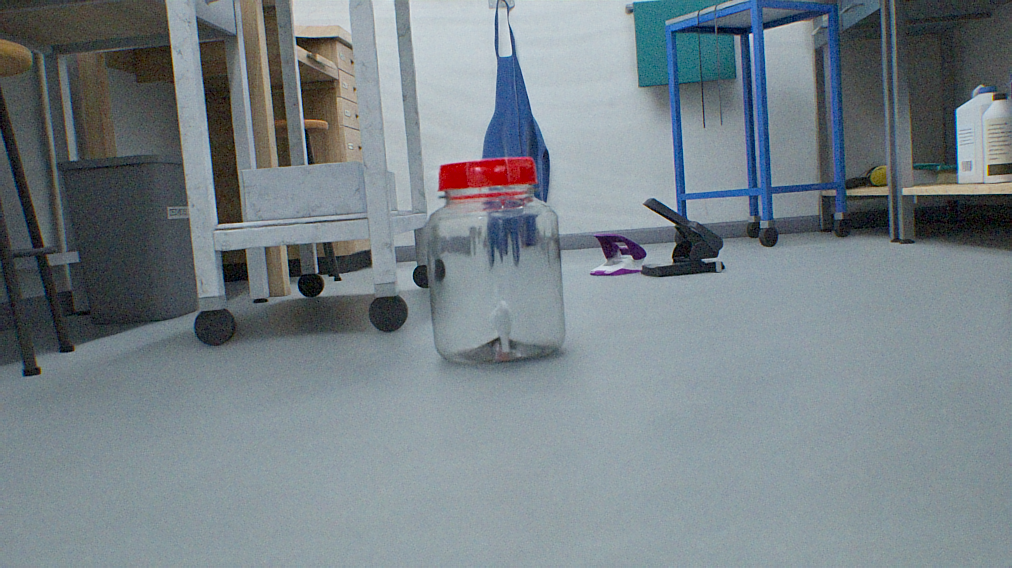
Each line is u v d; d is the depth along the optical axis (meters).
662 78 3.707
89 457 0.897
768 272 2.222
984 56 3.404
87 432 1.012
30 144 2.432
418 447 0.837
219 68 2.851
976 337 1.162
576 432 0.846
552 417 0.912
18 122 2.387
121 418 1.075
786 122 3.764
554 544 0.575
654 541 0.567
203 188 1.619
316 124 3.069
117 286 2.203
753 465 0.705
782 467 0.695
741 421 0.839
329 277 3.318
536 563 0.547
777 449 0.742
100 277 2.203
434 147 3.901
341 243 3.468
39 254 1.543
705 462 0.723
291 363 1.388
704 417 0.865
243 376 1.304
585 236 3.871
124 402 1.175
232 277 3.528
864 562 0.512
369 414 0.991
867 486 0.637
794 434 0.782
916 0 2.843
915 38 3.689
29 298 2.373
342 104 3.428
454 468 0.761
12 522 0.708
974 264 2.035
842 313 1.457
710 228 3.822
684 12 3.679
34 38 2.336
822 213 3.698
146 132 3.090
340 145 3.432
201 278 1.633
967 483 0.627
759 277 2.120
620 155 3.835
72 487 0.794
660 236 3.843
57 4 1.957
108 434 0.994
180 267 2.290
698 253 2.343
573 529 0.599
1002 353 1.051
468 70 3.857
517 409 0.960
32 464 0.887
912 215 2.762
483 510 0.650
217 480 0.780
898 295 1.619
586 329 1.502
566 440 0.821
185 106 1.606
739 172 3.799
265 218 1.751
